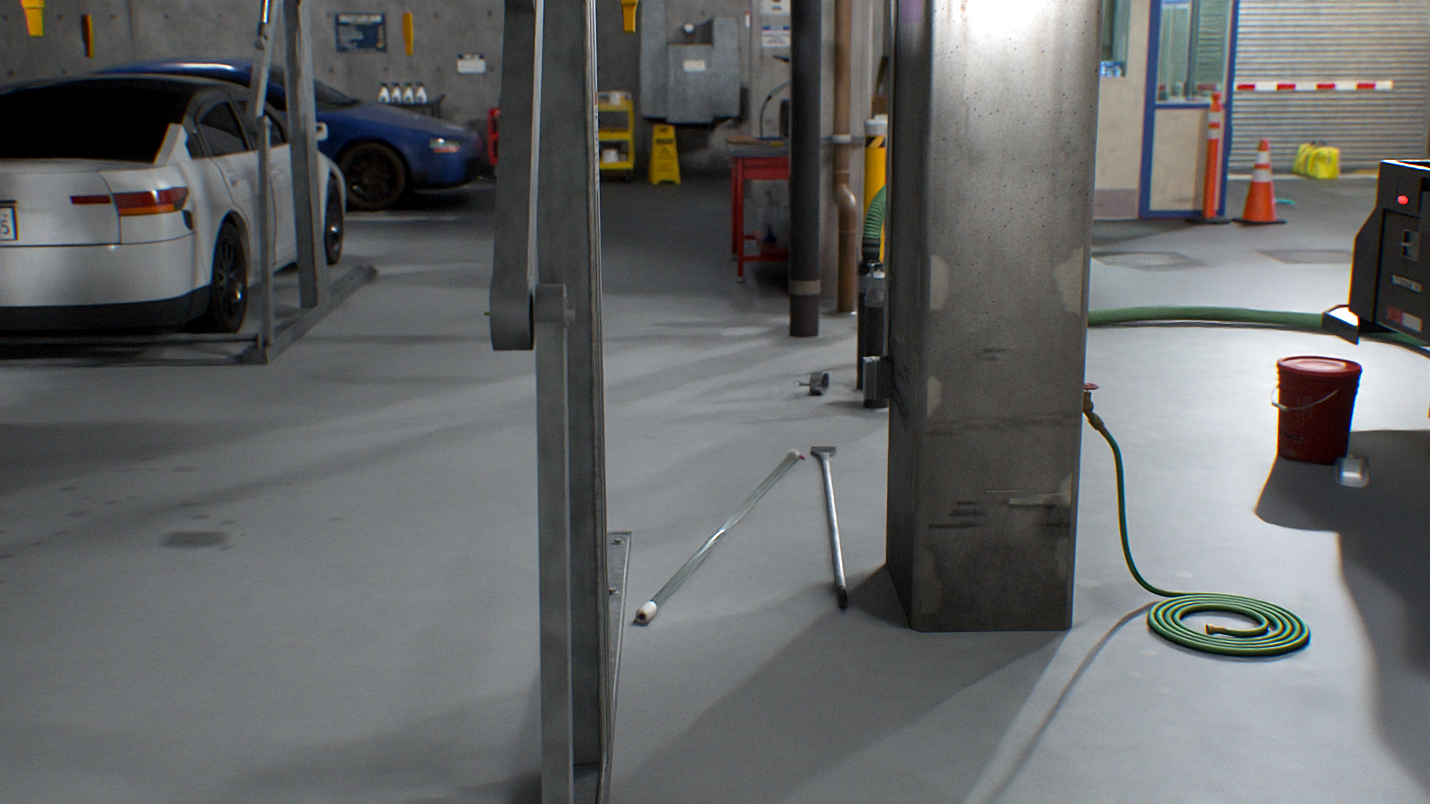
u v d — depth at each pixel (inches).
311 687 161.42
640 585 190.24
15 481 235.76
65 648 172.01
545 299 88.83
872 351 272.41
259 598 186.72
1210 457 244.59
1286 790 138.48
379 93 710.00
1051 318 166.83
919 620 174.71
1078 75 160.90
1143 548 202.46
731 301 385.52
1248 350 324.10
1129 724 151.70
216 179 336.10
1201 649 169.21
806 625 177.23
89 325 308.05
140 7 699.01
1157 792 138.27
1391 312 244.52
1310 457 241.18
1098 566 195.86
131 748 147.99
